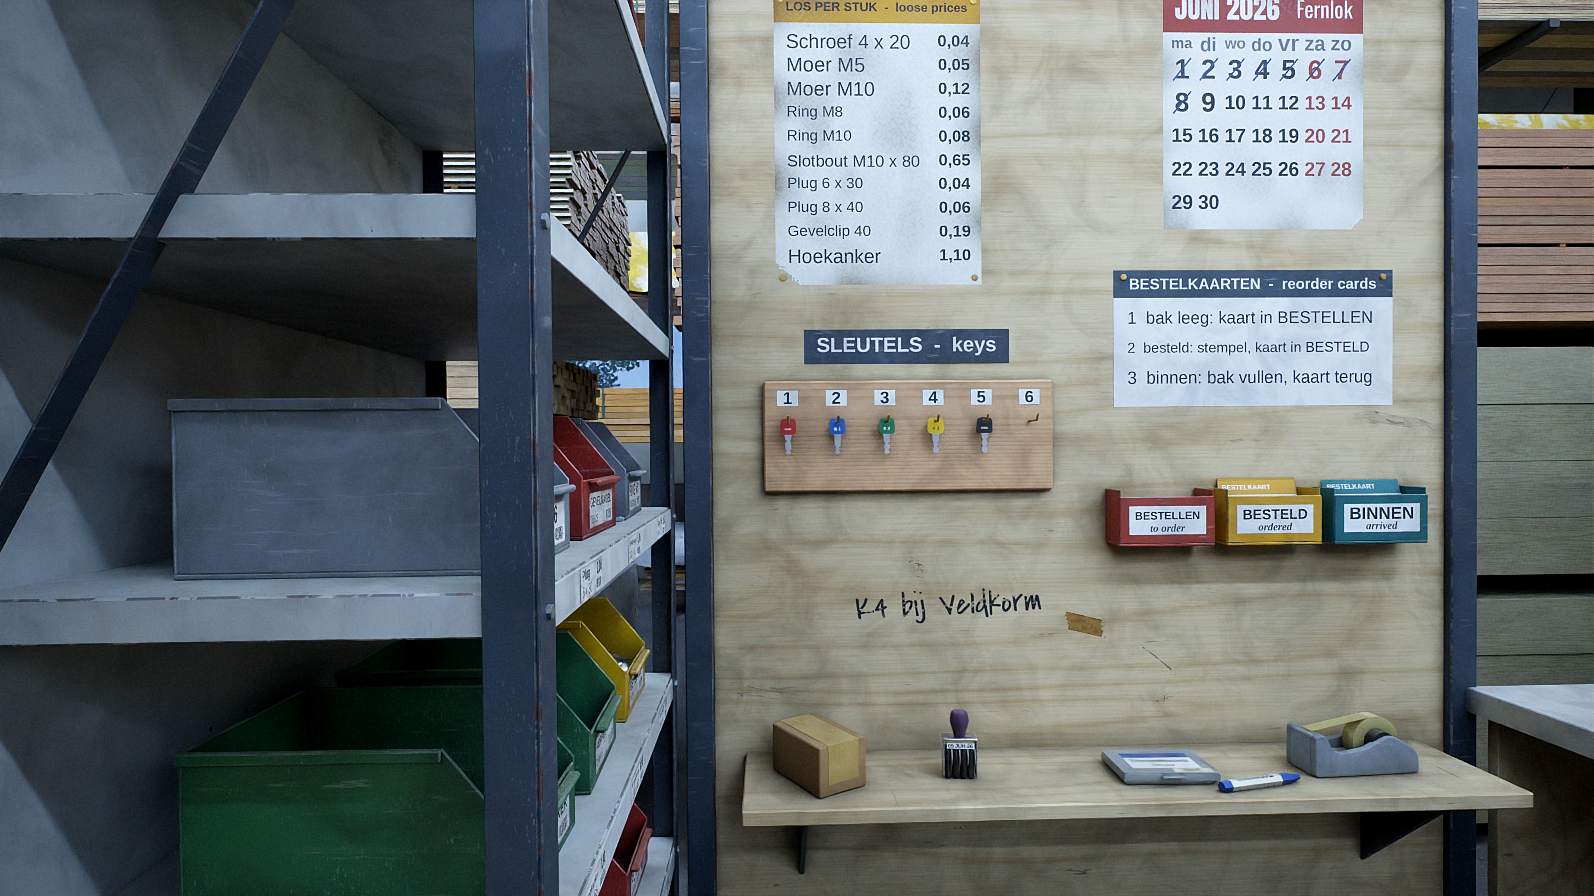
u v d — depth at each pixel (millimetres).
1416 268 1191
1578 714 1067
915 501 1171
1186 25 1174
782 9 1155
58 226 472
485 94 472
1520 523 2466
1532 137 2444
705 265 1144
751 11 1154
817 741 1034
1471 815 1190
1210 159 1178
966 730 1178
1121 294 1176
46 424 467
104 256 513
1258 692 1191
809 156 1159
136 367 622
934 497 1172
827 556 1168
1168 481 1183
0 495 462
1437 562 1197
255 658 763
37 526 537
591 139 1106
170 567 600
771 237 1159
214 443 538
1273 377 1185
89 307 579
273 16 473
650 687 1090
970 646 1176
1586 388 2466
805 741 1037
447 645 886
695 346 1145
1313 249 1185
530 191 475
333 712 689
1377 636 1196
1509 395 2457
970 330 1170
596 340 936
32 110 536
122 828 605
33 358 535
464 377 2379
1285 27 1179
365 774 545
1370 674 1196
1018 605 1178
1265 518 1137
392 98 971
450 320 781
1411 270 1190
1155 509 1131
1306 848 1196
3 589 510
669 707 1167
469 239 481
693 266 1143
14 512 477
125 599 476
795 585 1167
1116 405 1178
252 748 616
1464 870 1191
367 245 491
